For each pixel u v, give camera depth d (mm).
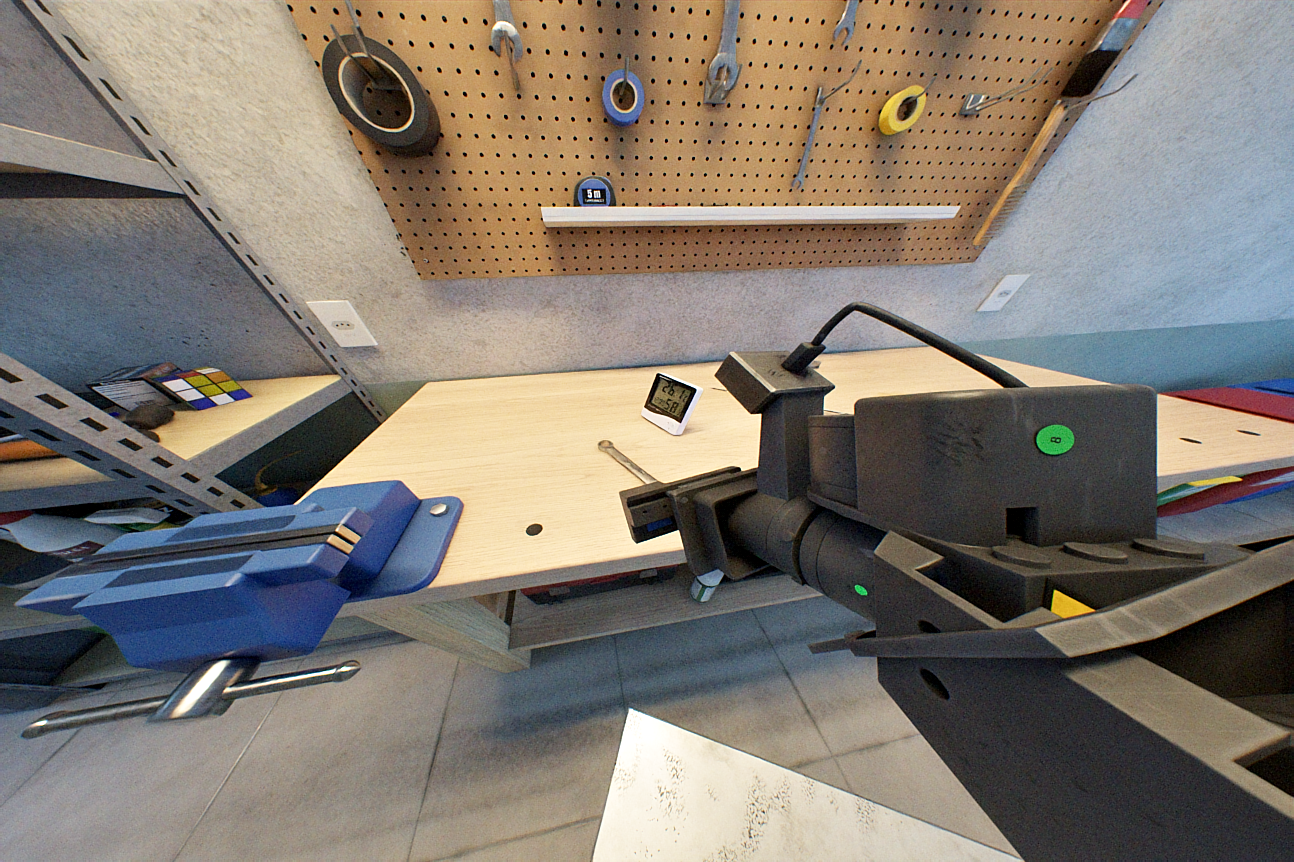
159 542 189
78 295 528
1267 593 61
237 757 685
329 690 791
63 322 552
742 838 225
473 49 400
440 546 290
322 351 614
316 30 371
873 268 728
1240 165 693
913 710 71
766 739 692
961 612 59
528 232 551
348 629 847
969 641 55
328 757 682
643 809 238
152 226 483
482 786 639
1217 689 61
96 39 364
